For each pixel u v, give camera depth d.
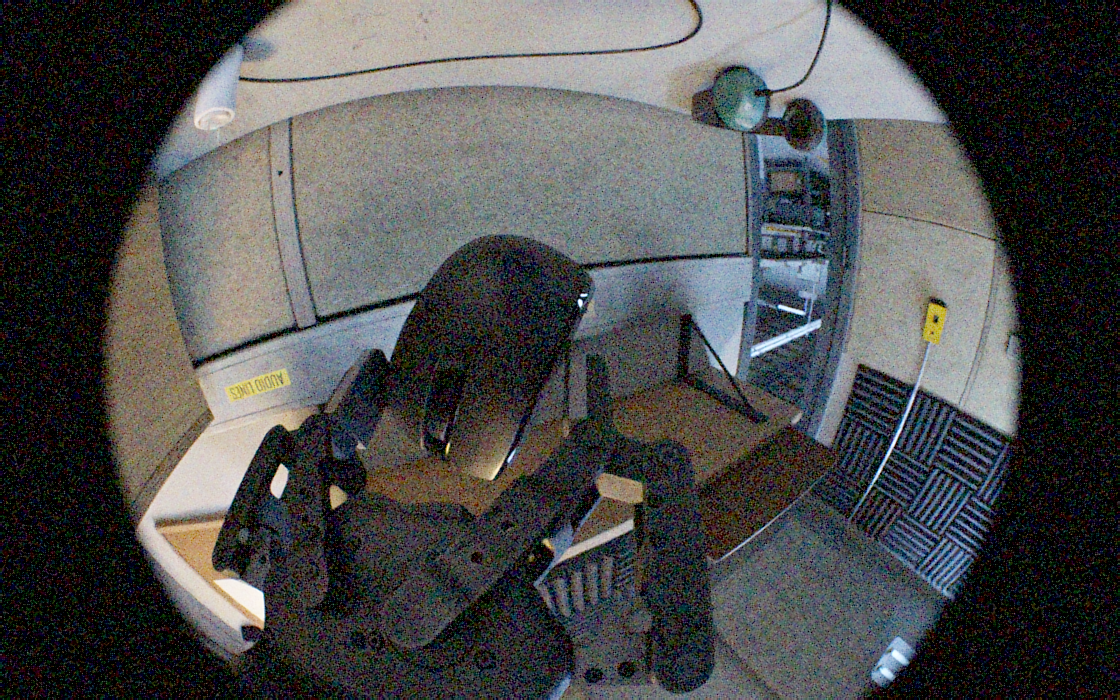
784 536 1.324
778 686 0.613
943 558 0.568
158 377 0.146
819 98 0.220
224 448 0.311
